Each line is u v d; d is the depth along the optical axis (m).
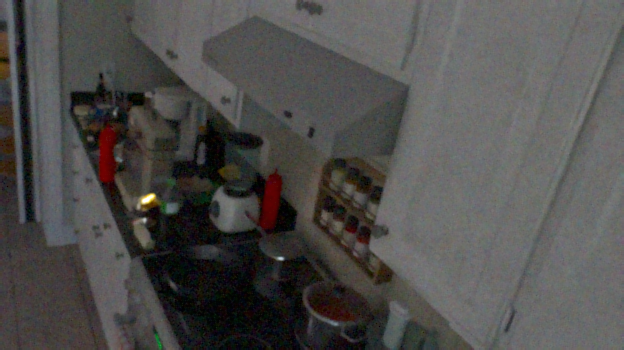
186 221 2.031
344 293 1.501
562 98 0.736
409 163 1.018
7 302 2.749
